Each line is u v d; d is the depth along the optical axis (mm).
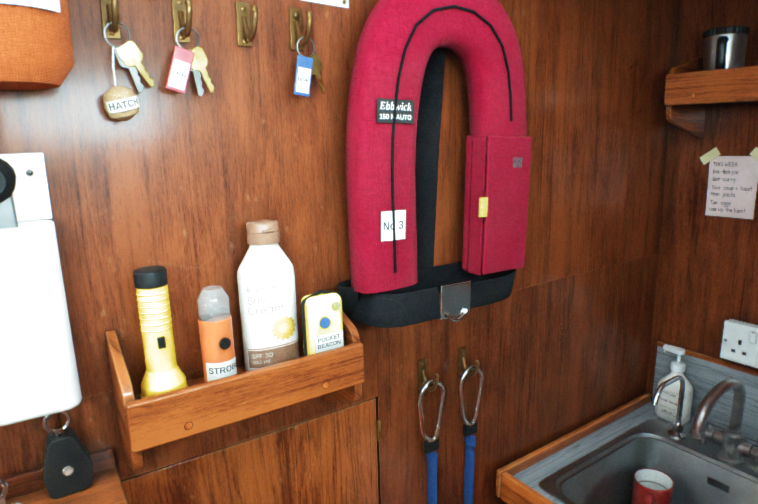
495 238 835
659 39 1133
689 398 1203
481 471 1030
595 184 1084
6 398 519
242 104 656
